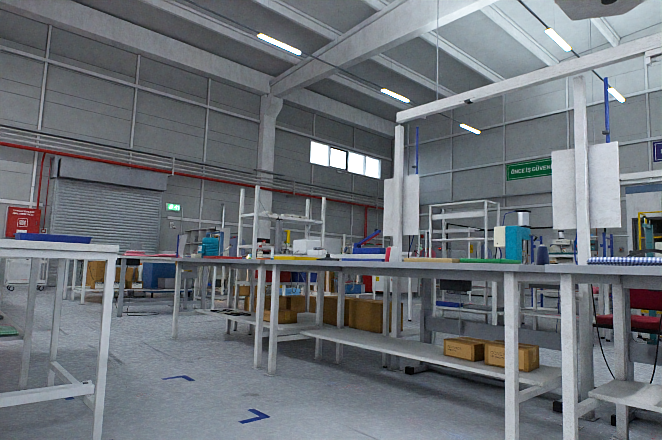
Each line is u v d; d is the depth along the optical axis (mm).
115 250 1719
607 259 1569
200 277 9430
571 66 2415
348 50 12658
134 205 12508
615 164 2321
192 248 12772
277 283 3022
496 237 3032
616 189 2307
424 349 2618
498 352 2202
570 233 14360
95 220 11802
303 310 5138
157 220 12925
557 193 2527
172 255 6206
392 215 3435
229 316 3928
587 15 4982
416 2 10914
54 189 11219
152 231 12817
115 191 12188
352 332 3210
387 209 3479
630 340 2327
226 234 11894
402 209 3362
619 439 1983
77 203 11533
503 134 16354
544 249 2224
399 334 3257
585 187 2374
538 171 15318
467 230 11459
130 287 7929
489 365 2228
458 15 10089
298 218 5124
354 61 12525
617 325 2031
